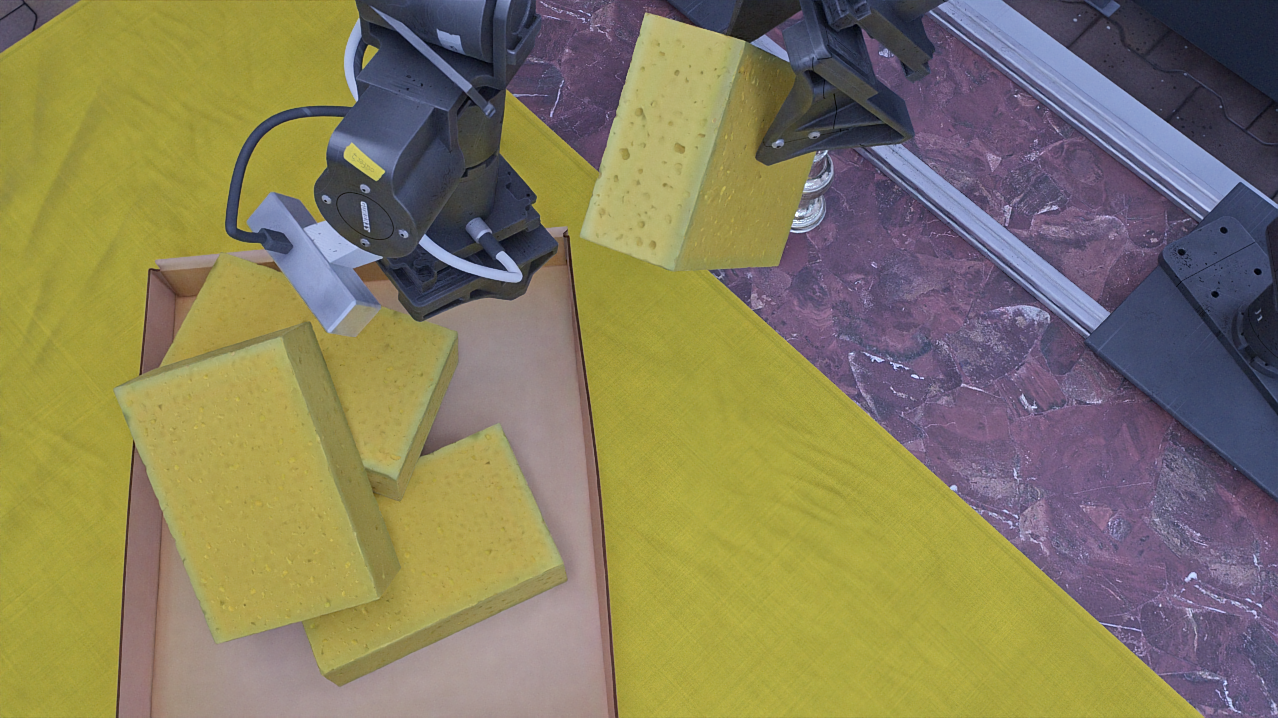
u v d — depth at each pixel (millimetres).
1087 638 851
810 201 977
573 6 1070
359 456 783
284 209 685
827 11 513
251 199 993
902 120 575
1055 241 976
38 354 939
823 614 858
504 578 813
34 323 949
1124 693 836
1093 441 909
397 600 808
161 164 1006
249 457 736
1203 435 883
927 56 561
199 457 738
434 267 693
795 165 692
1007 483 896
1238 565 872
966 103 1028
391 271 708
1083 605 861
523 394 922
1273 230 816
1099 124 995
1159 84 2013
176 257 972
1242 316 899
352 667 807
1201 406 891
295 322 820
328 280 667
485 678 839
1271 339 864
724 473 899
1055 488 895
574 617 855
